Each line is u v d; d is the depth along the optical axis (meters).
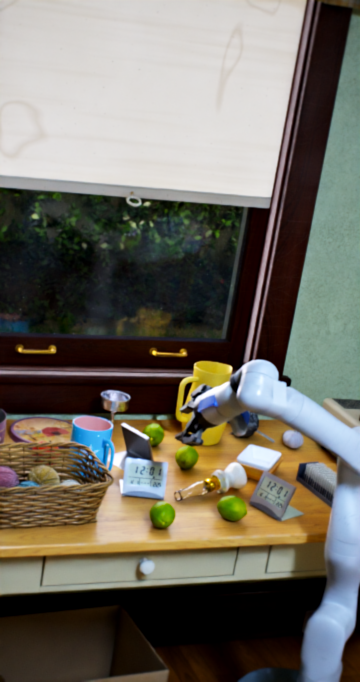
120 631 3.115
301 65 2.989
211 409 2.359
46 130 2.804
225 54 2.907
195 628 3.451
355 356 3.353
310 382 3.325
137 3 2.780
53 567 2.436
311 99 2.999
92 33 2.765
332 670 2.499
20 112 2.765
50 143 2.819
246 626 3.521
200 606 3.430
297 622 3.571
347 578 2.478
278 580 3.530
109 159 2.889
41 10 2.701
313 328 3.267
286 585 3.531
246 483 2.822
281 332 3.206
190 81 2.897
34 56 2.732
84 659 3.127
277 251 3.115
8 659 3.018
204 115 2.942
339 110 3.065
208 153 2.981
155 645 3.409
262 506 2.678
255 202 3.076
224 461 2.934
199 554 2.565
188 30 2.850
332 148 3.096
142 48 2.823
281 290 3.160
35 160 2.820
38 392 2.999
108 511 2.556
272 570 2.657
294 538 2.592
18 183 2.819
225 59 2.911
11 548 2.333
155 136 2.913
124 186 2.924
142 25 2.804
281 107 3.014
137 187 2.938
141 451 2.837
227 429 3.154
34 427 2.911
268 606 3.527
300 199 3.087
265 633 3.553
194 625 3.446
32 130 2.791
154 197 2.964
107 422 2.751
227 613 3.477
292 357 3.274
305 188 3.081
